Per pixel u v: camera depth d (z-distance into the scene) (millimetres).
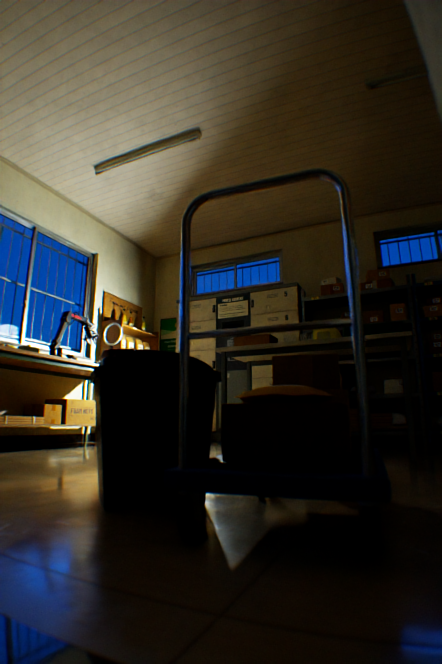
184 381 889
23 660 367
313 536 870
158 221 5017
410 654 382
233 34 2441
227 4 2219
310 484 736
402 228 4660
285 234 5273
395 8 2179
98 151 3638
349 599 541
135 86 2877
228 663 389
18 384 3647
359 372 756
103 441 1149
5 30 2280
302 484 742
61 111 3094
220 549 791
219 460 1006
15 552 721
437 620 452
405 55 2541
